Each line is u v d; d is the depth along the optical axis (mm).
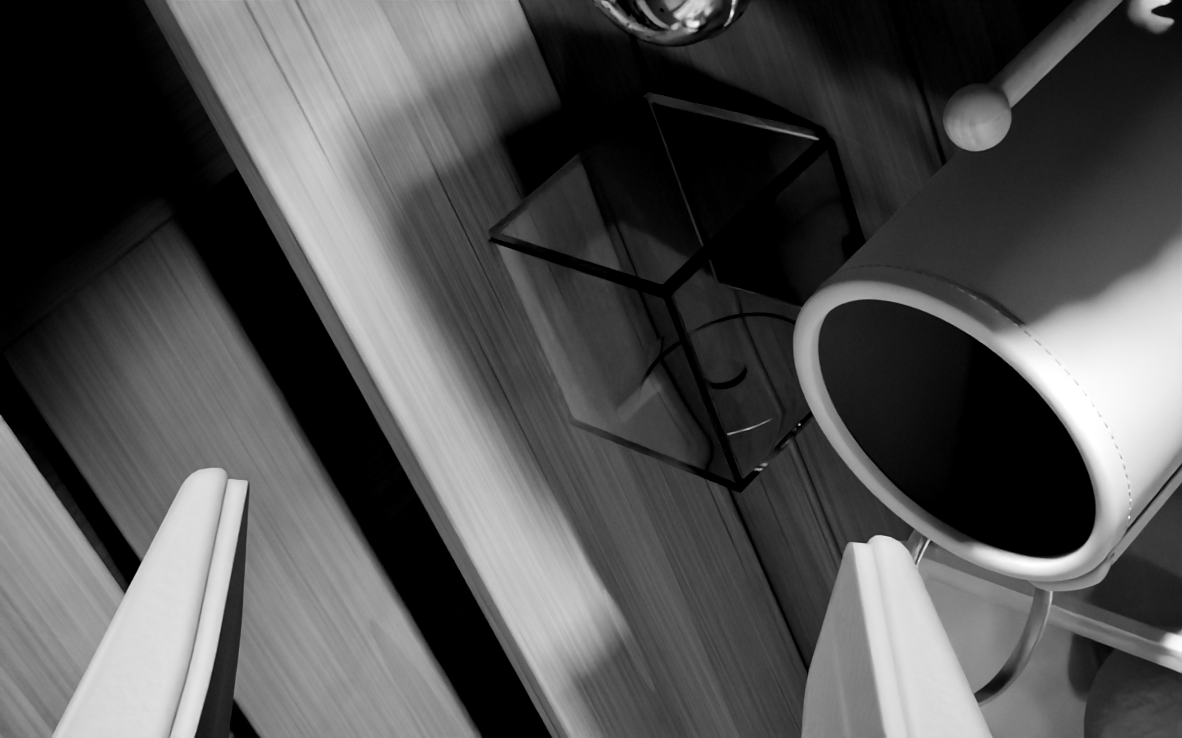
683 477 759
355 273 635
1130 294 396
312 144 614
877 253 412
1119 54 433
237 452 742
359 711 810
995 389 469
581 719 751
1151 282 398
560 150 681
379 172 633
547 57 668
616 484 736
